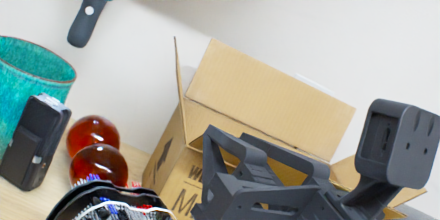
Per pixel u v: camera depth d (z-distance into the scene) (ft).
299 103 3.547
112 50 3.707
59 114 2.688
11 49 3.163
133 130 3.875
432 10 3.711
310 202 1.273
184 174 2.817
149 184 3.184
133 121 3.856
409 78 3.845
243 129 3.530
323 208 1.253
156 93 3.805
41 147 2.711
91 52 3.705
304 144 3.596
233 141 1.357
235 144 1.348
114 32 3.672
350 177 3.409
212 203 1.200
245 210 1.192
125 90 3.790
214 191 1.203
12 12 3.604
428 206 4.146
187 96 3.441
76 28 3.372
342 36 3.741
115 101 3.810
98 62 3.726
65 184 3.043
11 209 2.614
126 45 3.701
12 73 2.789
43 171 2.828
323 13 3.691
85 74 3.746
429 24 3.739
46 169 2.852
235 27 3.696
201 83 3.438
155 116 3.852
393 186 1.176
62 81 2.911
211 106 3.472
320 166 1.470
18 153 2.726
